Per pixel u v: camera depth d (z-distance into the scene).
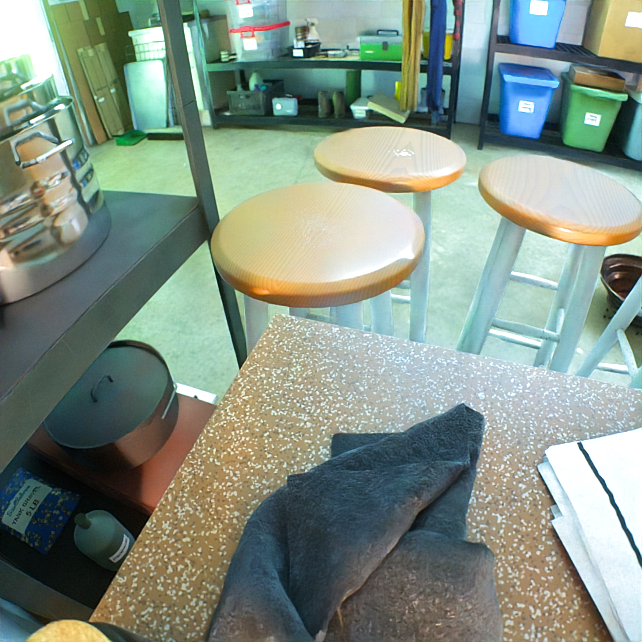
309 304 0.534
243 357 0.910
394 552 0.260
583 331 1.434
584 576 0.249
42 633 0.166
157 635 0.250
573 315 0.760
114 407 0.863
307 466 0.347
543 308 1.541
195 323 1.605
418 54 2.311
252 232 0.635
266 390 0.410
